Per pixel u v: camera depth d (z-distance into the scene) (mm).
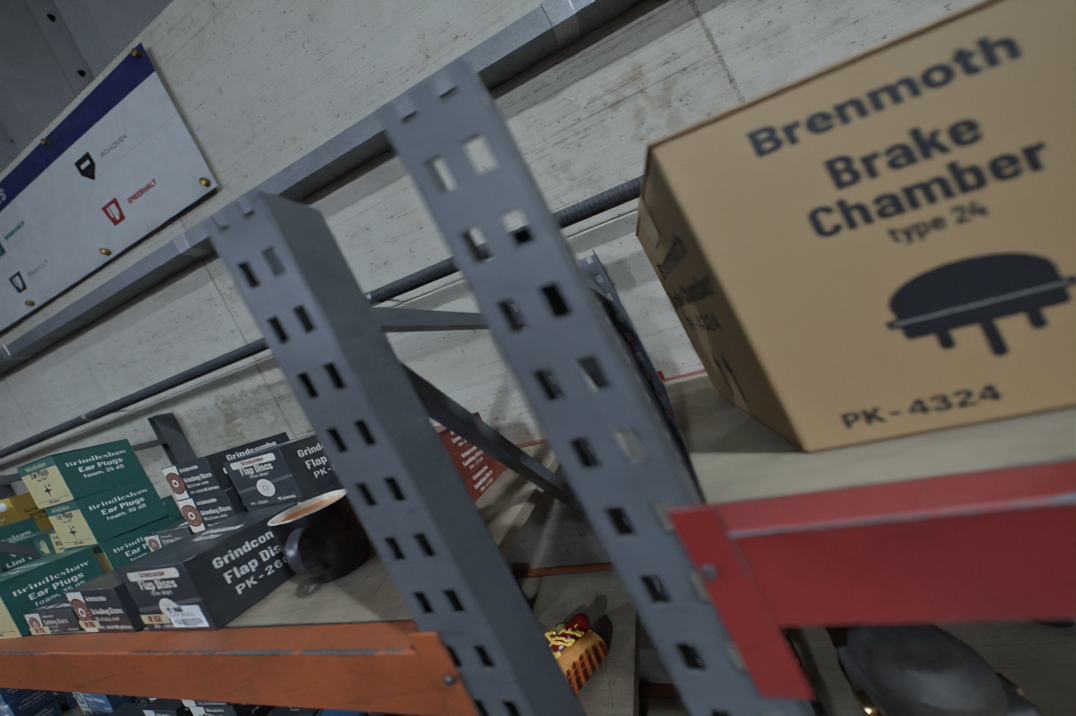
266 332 231
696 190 215
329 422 228
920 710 276
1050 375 188
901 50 184
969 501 144
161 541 588
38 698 745
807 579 162
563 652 495
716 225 215
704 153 211
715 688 183
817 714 662
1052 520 134
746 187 208
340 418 225
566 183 639
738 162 208
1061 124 173
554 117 627
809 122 197
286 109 780
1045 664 326
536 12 560
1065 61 170
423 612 233
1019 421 189
